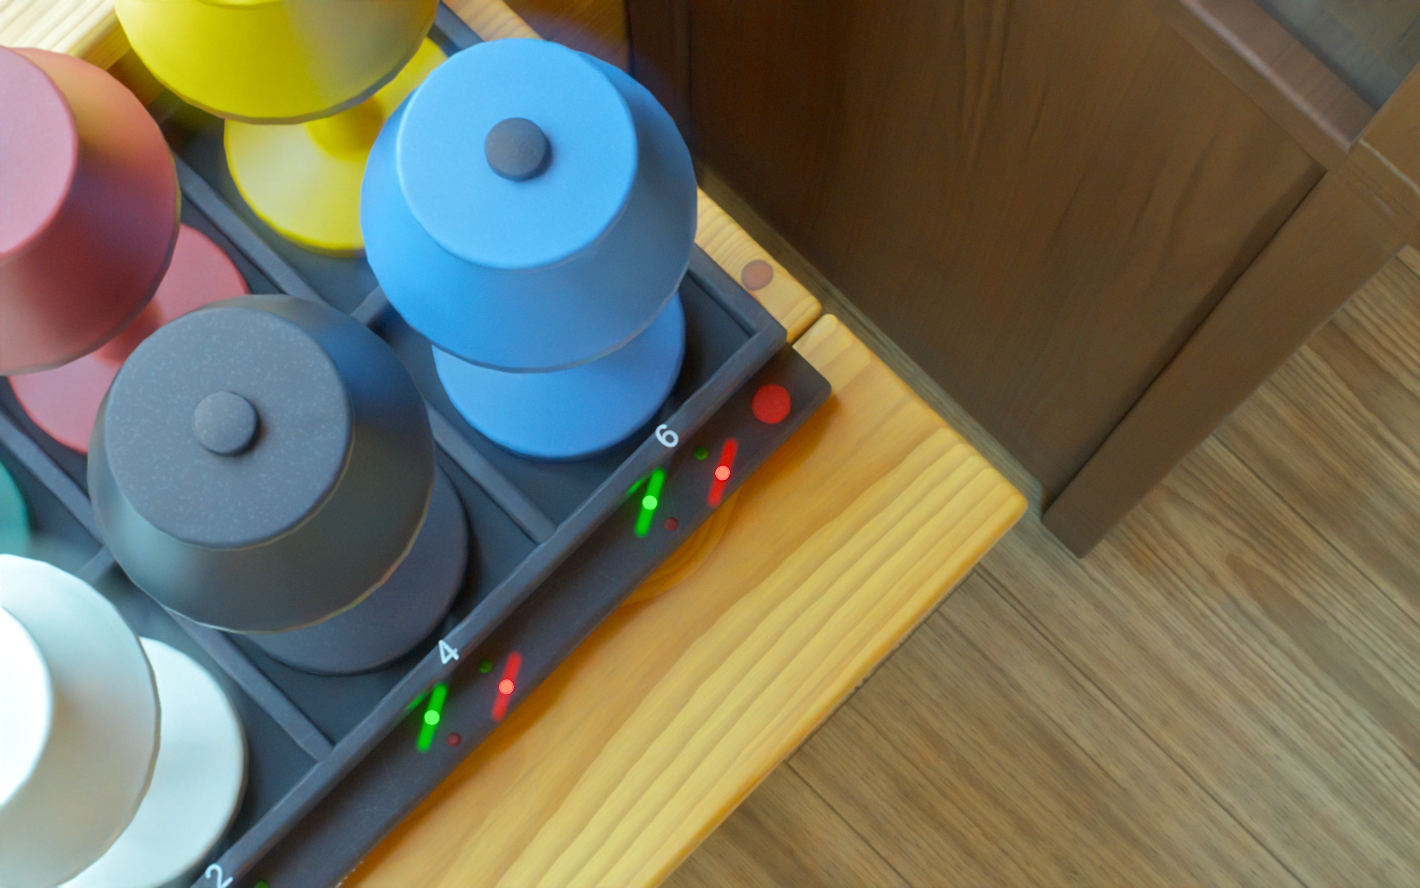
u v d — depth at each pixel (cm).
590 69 63.4
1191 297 117.6
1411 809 167.5
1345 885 166.4
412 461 65.5
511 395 81.3
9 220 62.5
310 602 64.8
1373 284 174.6
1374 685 169.1
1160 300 121.2
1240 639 169.6
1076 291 130.2
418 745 80.7
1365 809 167.4
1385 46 90.4
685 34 148.9
